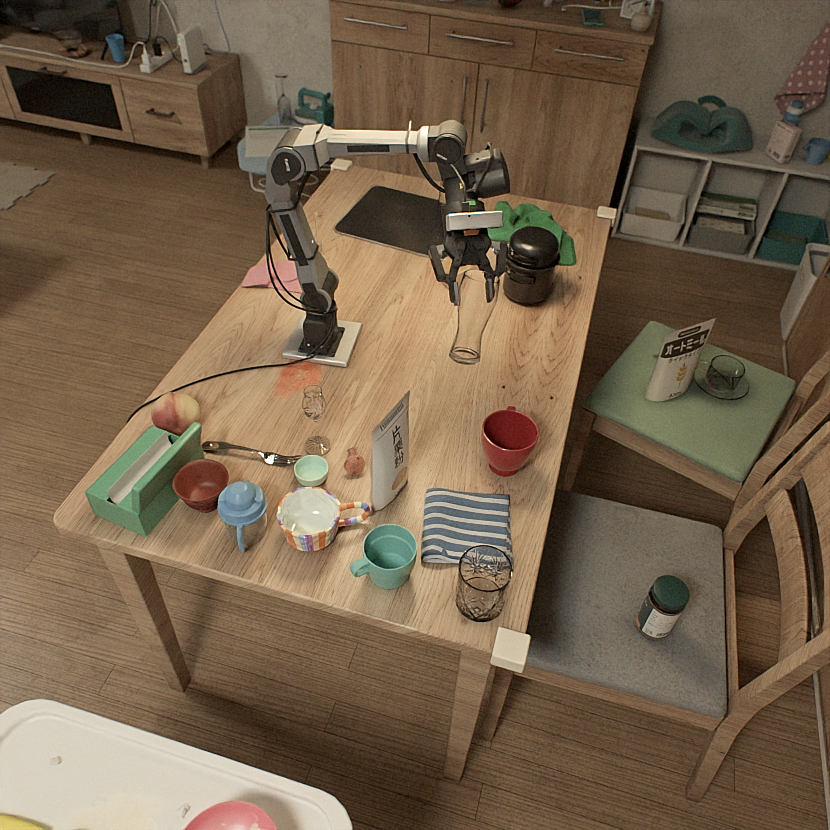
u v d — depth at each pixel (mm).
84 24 3278
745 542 2098
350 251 1811
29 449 2230
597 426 1899
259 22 3326
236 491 1134
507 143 2952
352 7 2766
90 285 2818
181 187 3366
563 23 2609
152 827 893
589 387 2530
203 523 1223
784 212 3201
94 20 3252
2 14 3363
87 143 3595
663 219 3176
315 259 1401
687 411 1836
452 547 1199
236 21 3353
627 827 1565
